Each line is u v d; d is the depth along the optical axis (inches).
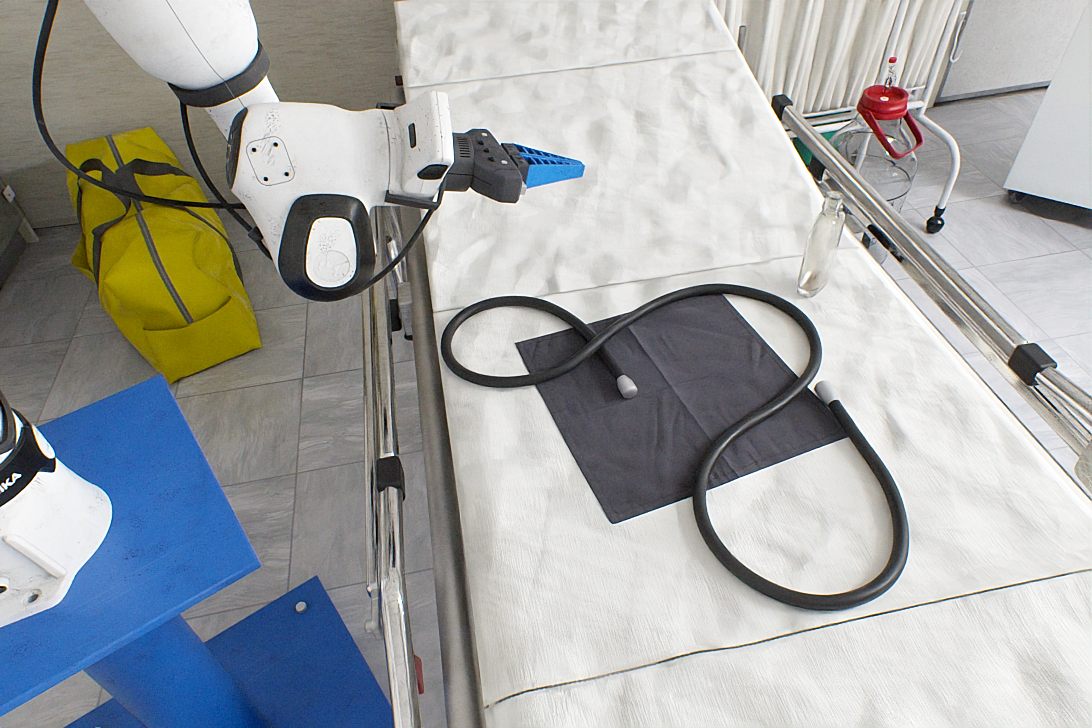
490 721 23.22
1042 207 87.63
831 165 47.59
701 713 22.85
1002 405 31.52
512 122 46.77
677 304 36.88
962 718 22.51
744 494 28.58
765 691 23.02
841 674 23.52
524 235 41.27
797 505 28.13
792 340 34.69
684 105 47.70
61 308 81.67
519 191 28.05
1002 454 29.49
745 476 29.19
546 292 38.06
